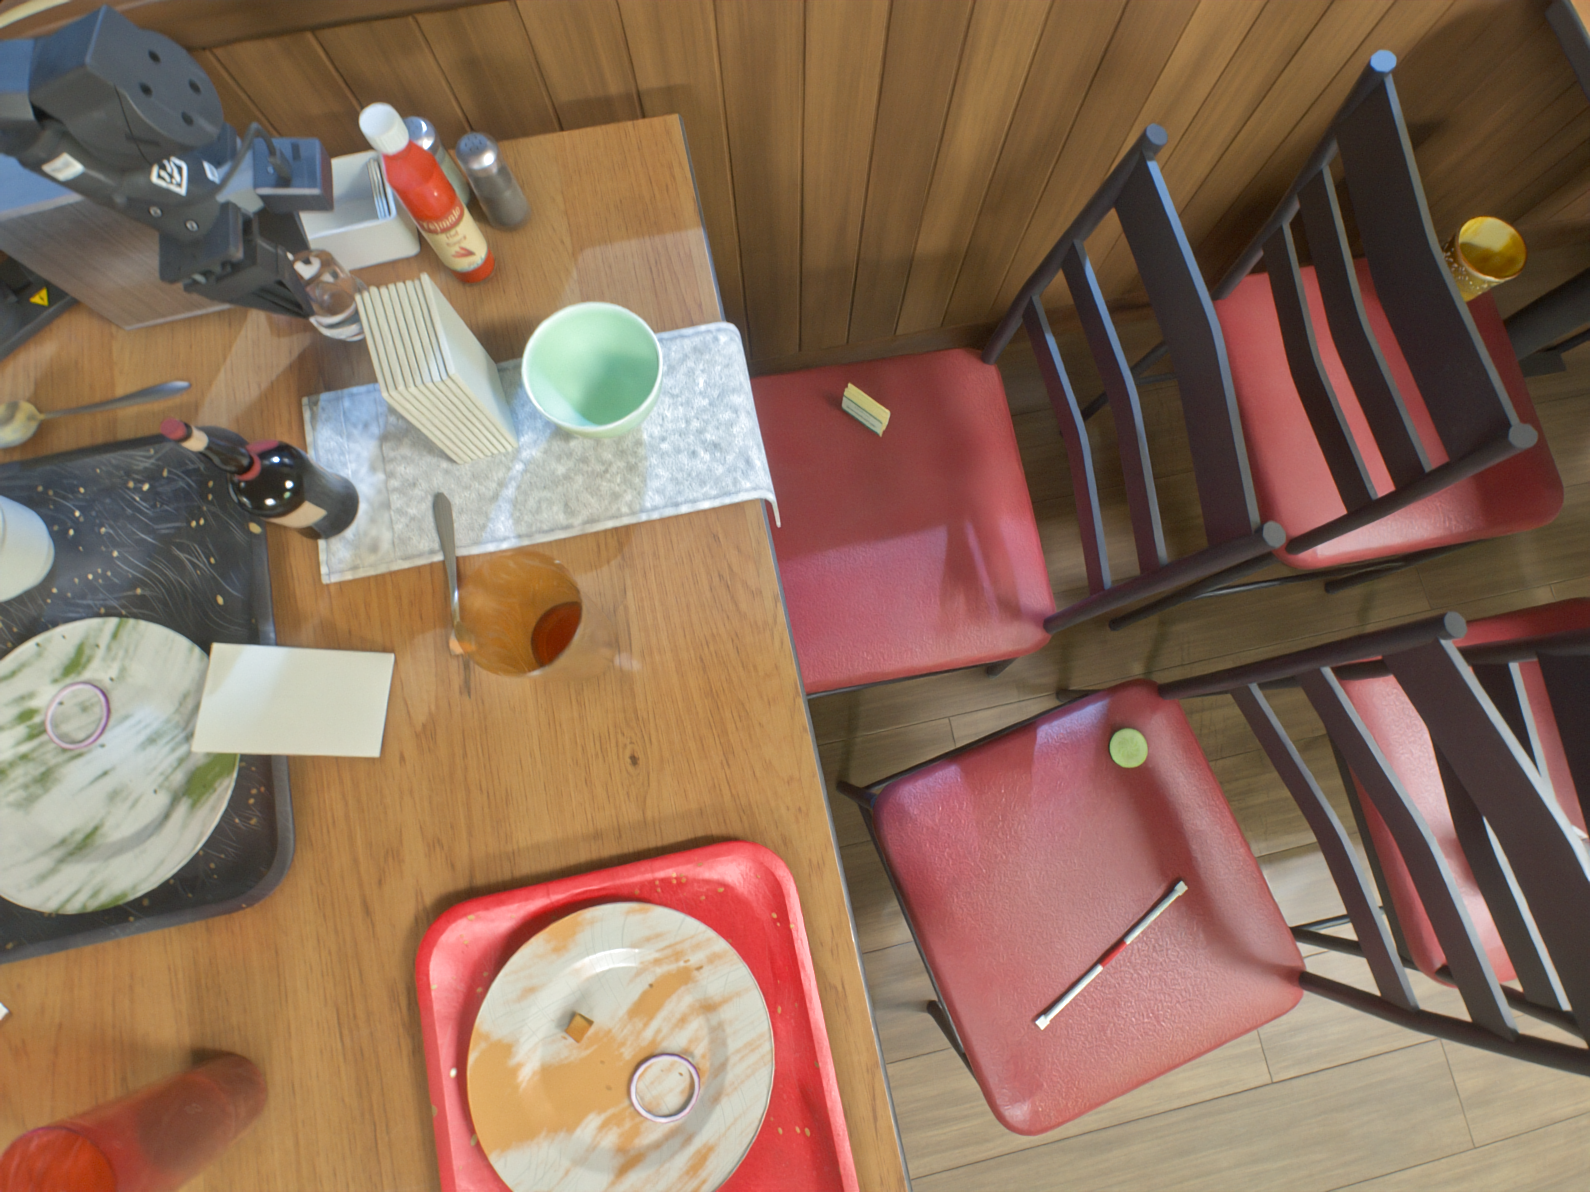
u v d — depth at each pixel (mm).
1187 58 909
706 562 671
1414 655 617
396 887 615
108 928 584
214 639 641
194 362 686
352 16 653
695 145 881
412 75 725
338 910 610
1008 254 1230
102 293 641
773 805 637
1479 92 1079
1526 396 1024
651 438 685
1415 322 681
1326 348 1017
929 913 878
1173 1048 861
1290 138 1094
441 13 675
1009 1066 850
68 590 643
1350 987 815
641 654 655
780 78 817
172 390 678
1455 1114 1309
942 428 977
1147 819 900
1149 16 839
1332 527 886
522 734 640
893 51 814
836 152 938
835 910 624
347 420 678
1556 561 1495
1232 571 1095
